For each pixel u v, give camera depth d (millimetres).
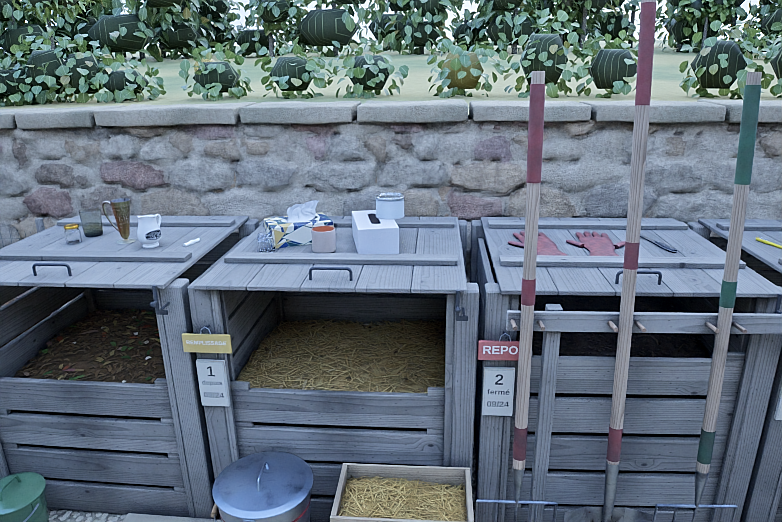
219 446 1875
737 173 1401
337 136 2420
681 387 1706
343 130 2404
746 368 1648
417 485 1767
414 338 2301
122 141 2487
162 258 1867
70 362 2152
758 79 1337
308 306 2522
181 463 1913
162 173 2535
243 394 1832
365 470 1812
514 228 2195
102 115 2427
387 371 2008
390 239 1903
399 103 2494
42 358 2178
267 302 2377
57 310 2578
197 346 1723
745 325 1511
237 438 1887
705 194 2377
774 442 1715
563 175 2394
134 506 2018
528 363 1549
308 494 1686
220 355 1770
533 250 1475
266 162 2476
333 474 1902
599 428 1770
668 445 1771
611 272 1717
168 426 1895
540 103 1389
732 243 1435
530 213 1456
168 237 2152
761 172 2325
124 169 2535
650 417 1745
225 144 2456
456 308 1592
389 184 2470
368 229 1882
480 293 2171
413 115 2324
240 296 2046
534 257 1482
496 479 1831
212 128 2443
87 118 2432
